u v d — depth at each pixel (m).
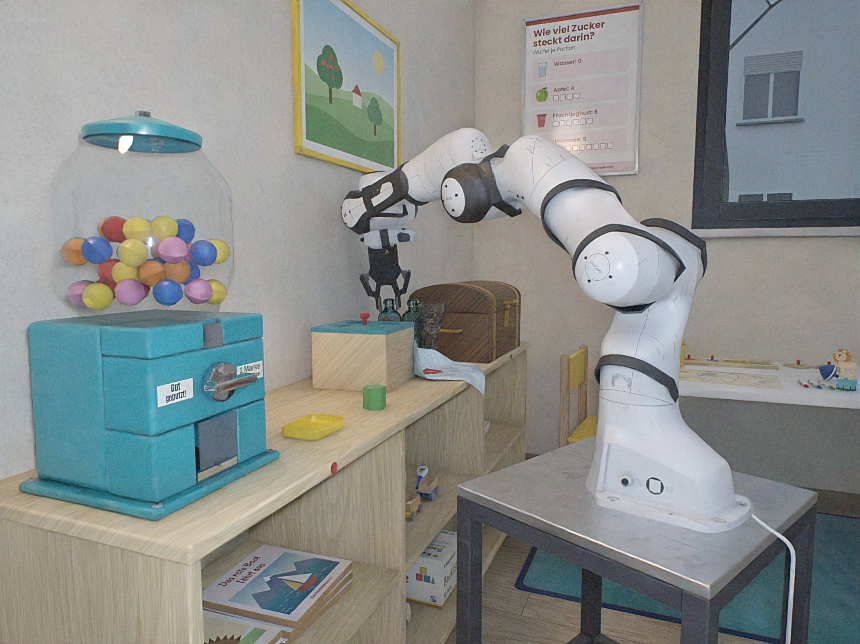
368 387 1.065
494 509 0.844
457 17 2.194
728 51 2.165
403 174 1.182
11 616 0.675
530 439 2.469
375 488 1.051
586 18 2.227
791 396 1.522
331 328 1.217
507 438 1.819
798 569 0.873
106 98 0.846
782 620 0.894
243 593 0.911
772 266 2.081
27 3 0.738
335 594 0.951
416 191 1.183
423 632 1.292
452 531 1.548
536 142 0.936
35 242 0.759
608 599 1.508
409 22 1.800
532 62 2.316
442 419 1.529
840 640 1.346
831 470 2.071
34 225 0.757
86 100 0.817
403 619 1.062
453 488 1.422
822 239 2.018
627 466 0.821
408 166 1.184
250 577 0.957
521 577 1.615
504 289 1.715
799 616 0.876
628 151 2.215
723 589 0.650
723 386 1.624
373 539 1.062
